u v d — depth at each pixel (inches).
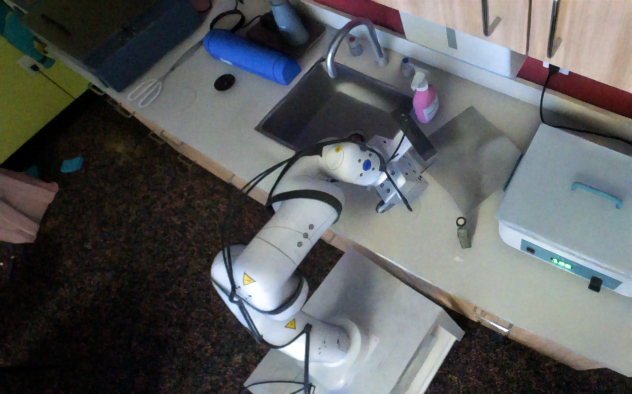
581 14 18.34
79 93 81.14
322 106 53.05
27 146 73.79
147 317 60.10
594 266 30.85
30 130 73.72
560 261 33.06
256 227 71.00
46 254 64.14
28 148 74.06
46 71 73.78
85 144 78.35
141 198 72.38
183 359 57.07
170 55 49.40
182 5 48.79
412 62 47.44
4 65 66.55
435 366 53.31
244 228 70.71
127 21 45.50
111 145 78.71
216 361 57.46
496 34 21.79
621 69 19.87
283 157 41.75
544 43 20.77
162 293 62.62
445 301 55.22
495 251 37.21
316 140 50.16
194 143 42.03
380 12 48.00
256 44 47.74
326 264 68.07
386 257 36.33
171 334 59.02
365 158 27.83
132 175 75.07
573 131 45.49
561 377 59.66
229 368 57.08
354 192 39.93
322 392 34.38
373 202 39.43
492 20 21.10
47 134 76.94
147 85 46.34
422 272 35.71
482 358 60.83
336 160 26.82
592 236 31.61
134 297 61.71
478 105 47.03
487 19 18.99
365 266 41.65
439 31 37.05
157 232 68.78
